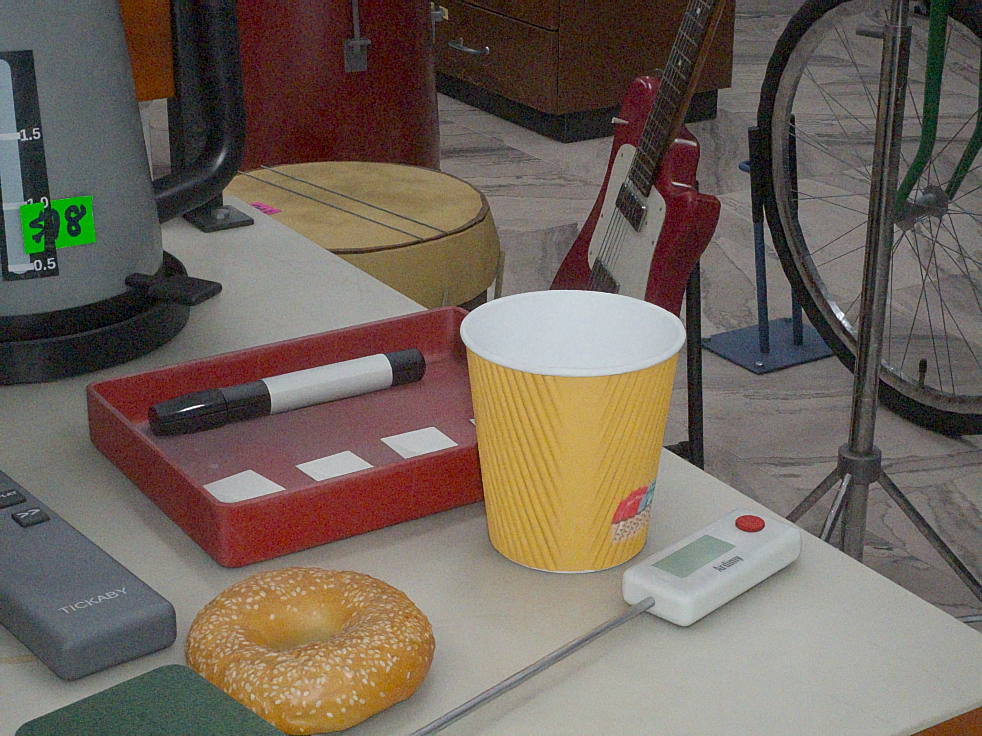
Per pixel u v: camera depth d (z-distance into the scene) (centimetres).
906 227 260.1
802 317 315.1
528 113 422.7
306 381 89.3
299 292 105.9
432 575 75.6
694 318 227.3
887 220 179.6
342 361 93.0
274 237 114.9
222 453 85.1
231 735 59.2
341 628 68.0
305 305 104.0
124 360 95.6
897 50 173.3
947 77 473.2
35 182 91.4
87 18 91.8
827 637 71.4
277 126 223.5
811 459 263.3
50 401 91.4
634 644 70.8
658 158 218.0
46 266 92.7
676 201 213.7
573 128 412.9
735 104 446.3
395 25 224.6
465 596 74.0
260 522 75.5
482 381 73.8
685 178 218.3
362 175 196.8
